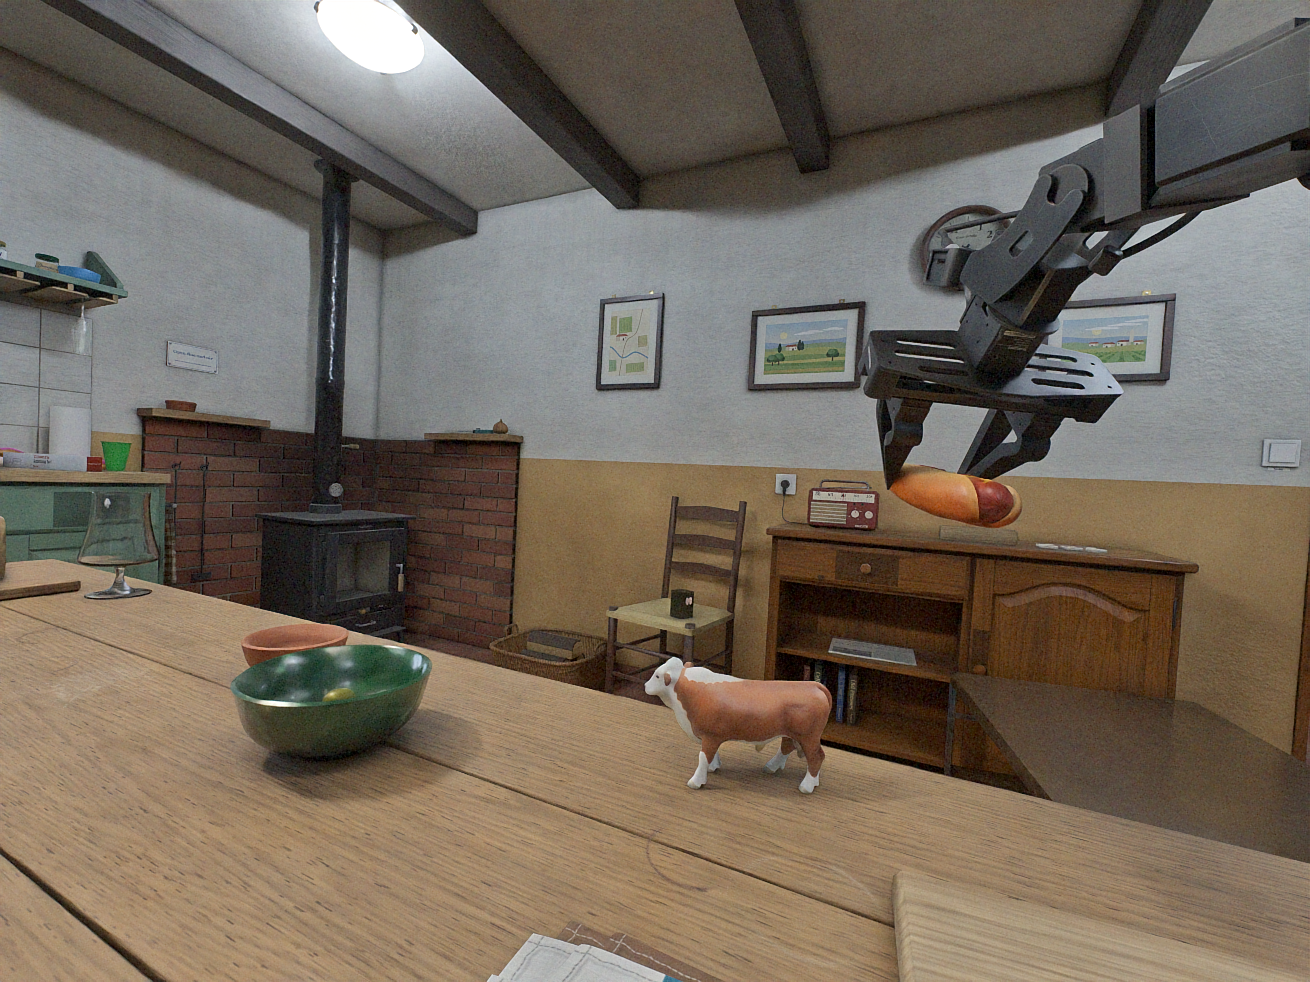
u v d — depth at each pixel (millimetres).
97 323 2301
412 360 3354
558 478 2902
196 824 321
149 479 1972
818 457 2338
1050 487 1992
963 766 1777
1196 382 1822
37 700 469
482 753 418
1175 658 1570
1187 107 208
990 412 409
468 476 3125
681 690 392
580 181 2750
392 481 3385
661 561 2650
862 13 1698
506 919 265
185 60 1892
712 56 1900
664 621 2111
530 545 2981
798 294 2371
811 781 387
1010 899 269
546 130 2143
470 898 276
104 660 566
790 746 408
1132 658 1597
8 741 401
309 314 3077
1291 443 1719
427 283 3299
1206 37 1721
